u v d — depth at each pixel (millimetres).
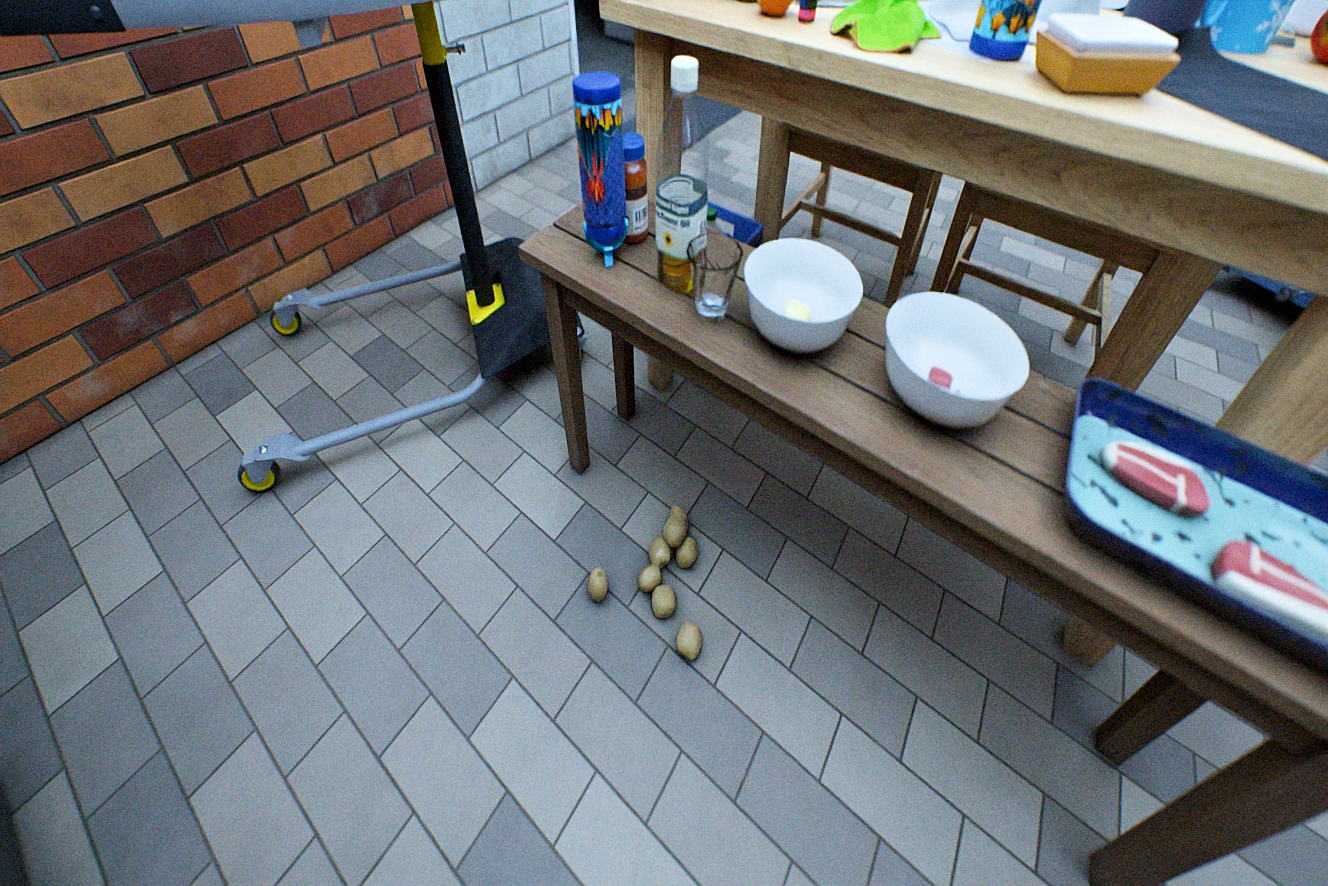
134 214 1265
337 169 1613
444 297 1637
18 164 1094
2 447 1202
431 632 983
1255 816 559
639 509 1158
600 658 957
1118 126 580
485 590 1036
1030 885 763
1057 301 1319
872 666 954
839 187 2137
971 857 783
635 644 973
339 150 1601
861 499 1182
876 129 794
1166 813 661
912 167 1205
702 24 824
